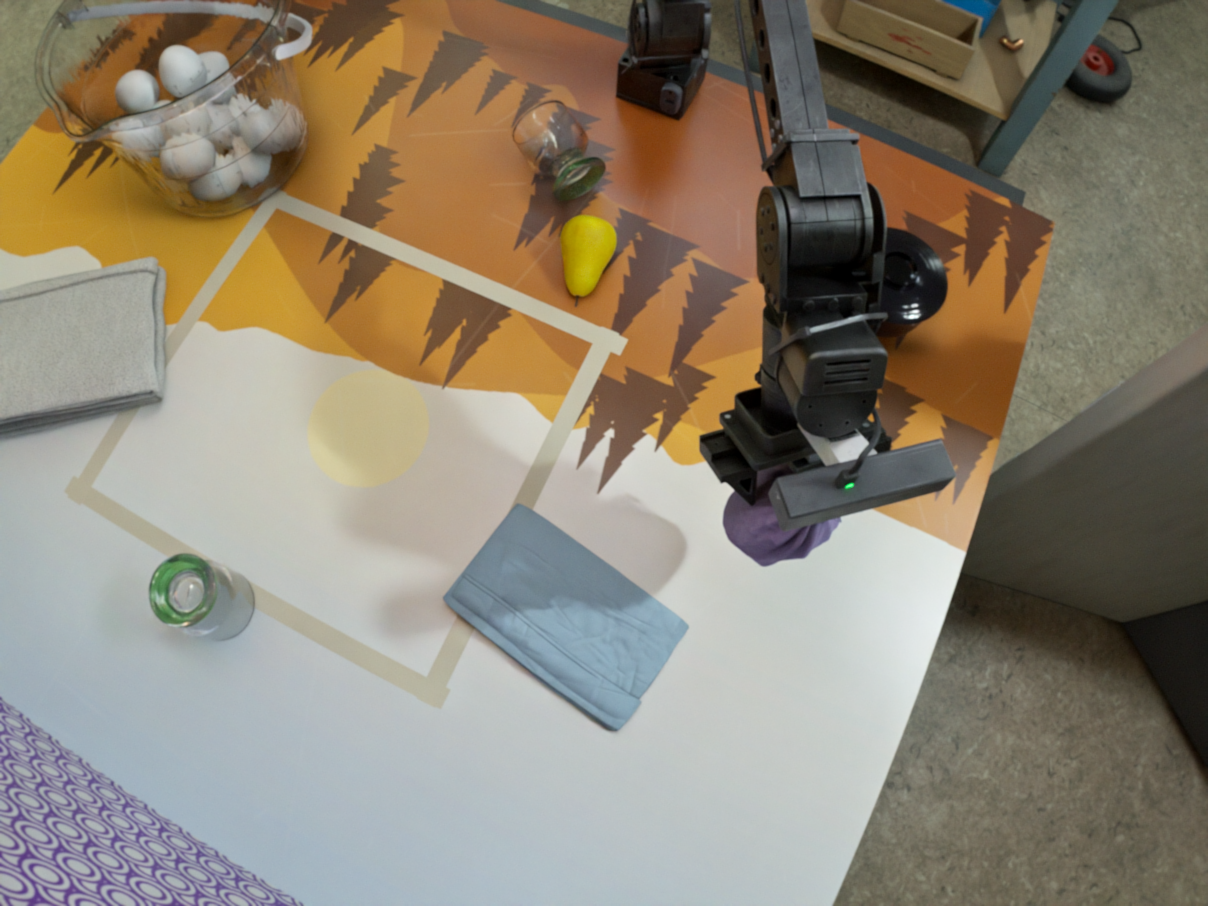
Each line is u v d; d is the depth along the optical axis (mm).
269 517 903
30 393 881
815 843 793
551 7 1161
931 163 1074
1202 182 2000
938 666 1580
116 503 906
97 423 939
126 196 1049
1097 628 1600
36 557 883
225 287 1000
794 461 641
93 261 1015
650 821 802
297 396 951
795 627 867
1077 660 1578
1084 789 1490
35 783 668
